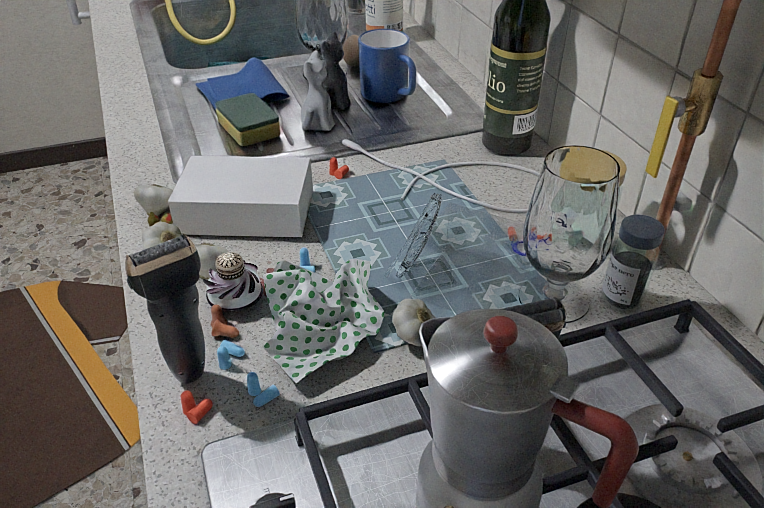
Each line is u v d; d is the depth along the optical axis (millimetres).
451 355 413
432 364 413
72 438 1680
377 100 1114
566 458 597
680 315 705
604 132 885
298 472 585
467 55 1206
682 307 687
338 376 674
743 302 726
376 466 590
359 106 1116
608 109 867
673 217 798
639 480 580
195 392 659
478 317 439
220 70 1203
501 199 908
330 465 591
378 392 602
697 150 740
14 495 1564
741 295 726
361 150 987
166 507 568
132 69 1210
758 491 530
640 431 617
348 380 671
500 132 969
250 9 1519
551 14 941
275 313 720
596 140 905
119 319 1994
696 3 700
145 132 1041
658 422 606
